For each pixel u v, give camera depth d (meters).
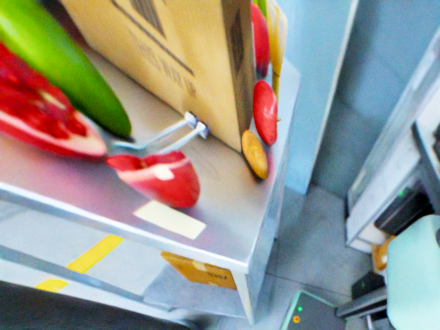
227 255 0.239
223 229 0.258
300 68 1.283
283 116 0.519
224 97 0.302
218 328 0.945
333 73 1.284
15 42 0.197
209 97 0.305
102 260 0.898
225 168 0.321
